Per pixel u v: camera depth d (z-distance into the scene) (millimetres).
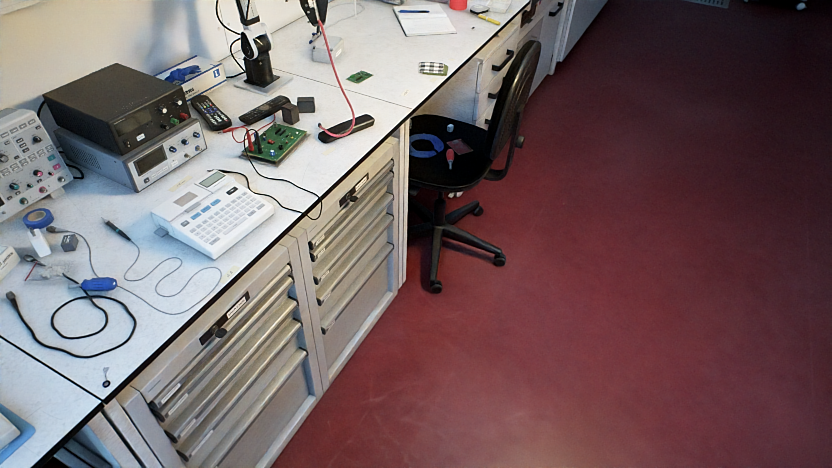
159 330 1073
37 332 1061
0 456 877
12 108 1296
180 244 1254
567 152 3196
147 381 1099
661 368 2097
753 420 1944
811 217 2809
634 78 3939
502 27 2291
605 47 4333
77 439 1659
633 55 4235
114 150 1330
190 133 1462
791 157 3223
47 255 1216
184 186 1415
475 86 2386
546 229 2681
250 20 1684
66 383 980
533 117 3485
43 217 1282
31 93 1415
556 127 3402
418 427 1889
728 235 2686
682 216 2786
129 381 1002
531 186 2939
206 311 1237
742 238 2672
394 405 1948
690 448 1860
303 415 1864
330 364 1989
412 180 2072
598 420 1927
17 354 1022
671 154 3211
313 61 1982
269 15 2111
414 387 2005
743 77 4001
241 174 1456
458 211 2580
